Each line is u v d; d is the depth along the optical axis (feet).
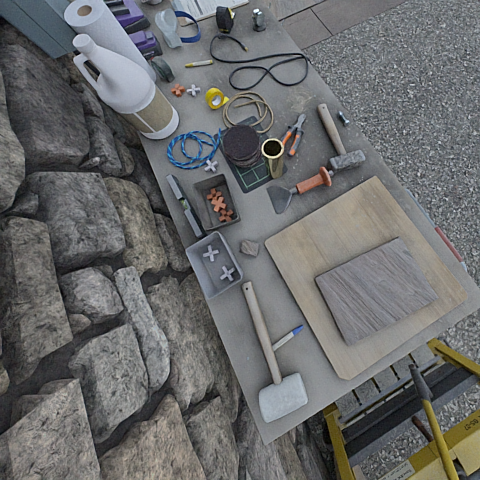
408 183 4.789
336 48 5.883
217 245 1.994
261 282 1.899
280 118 2.334
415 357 3.354
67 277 1.159
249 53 2.592
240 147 2.000
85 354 1.047
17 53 1.625
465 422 2.268
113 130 2.492
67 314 1.093
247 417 2.083
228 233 2.026
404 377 3.316
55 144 1.545
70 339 0.973
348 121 2.219
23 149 1.214
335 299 1.723
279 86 2.446
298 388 1.523
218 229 2.040
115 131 2.510
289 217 2.042
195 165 2.227
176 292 2.020
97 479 0.846
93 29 1.817
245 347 1.770
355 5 6.269
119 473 0.943
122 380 1.112
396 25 6.013
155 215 2.504
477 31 5.833
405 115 5.250
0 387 0.721
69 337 0.973
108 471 0.931
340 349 1.688
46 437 0.775
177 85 2.448
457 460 2.136
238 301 1.865
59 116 1.730
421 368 3.327
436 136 5.056
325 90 2.406
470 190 4.667
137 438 1.092
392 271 1.760
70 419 0.863
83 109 2.257
